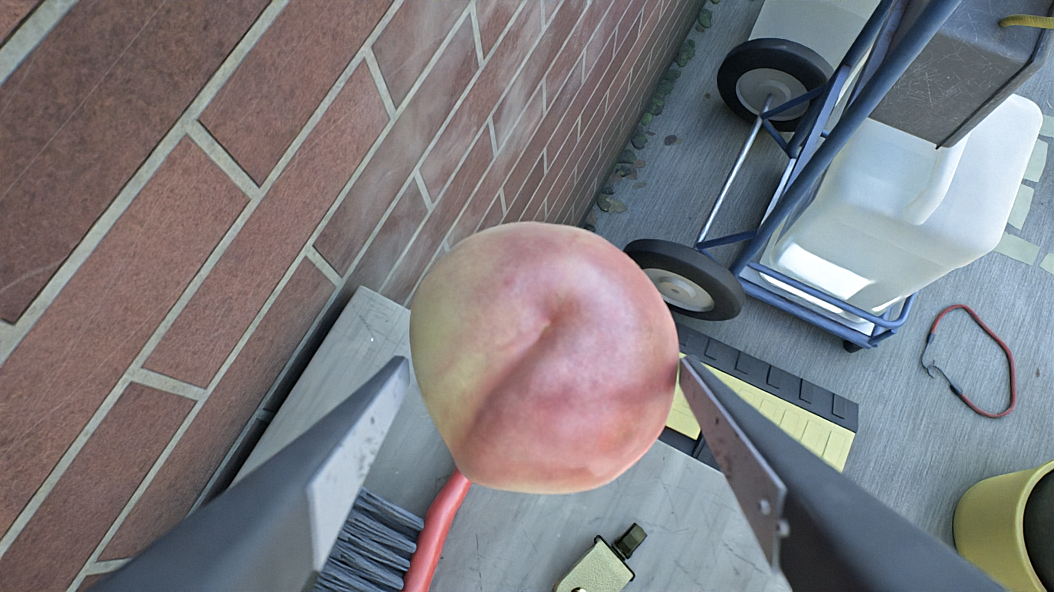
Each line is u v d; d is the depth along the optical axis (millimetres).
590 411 163
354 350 490
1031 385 1346
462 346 170
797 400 1265
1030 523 1055
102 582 84
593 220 1488
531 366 164
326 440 128
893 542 91
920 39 666
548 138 873
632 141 1555
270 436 472
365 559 421
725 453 141
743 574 433
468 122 594
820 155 892
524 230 184
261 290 410
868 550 89
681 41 1598
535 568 438
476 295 171
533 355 166
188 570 86
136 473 379
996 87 738
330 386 482
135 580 84
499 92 631
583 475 172
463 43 512
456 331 171
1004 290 1410
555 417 161
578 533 444
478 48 541
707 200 1502
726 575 433
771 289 1370
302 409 478
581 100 945
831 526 96
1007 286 1413
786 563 108
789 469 114
